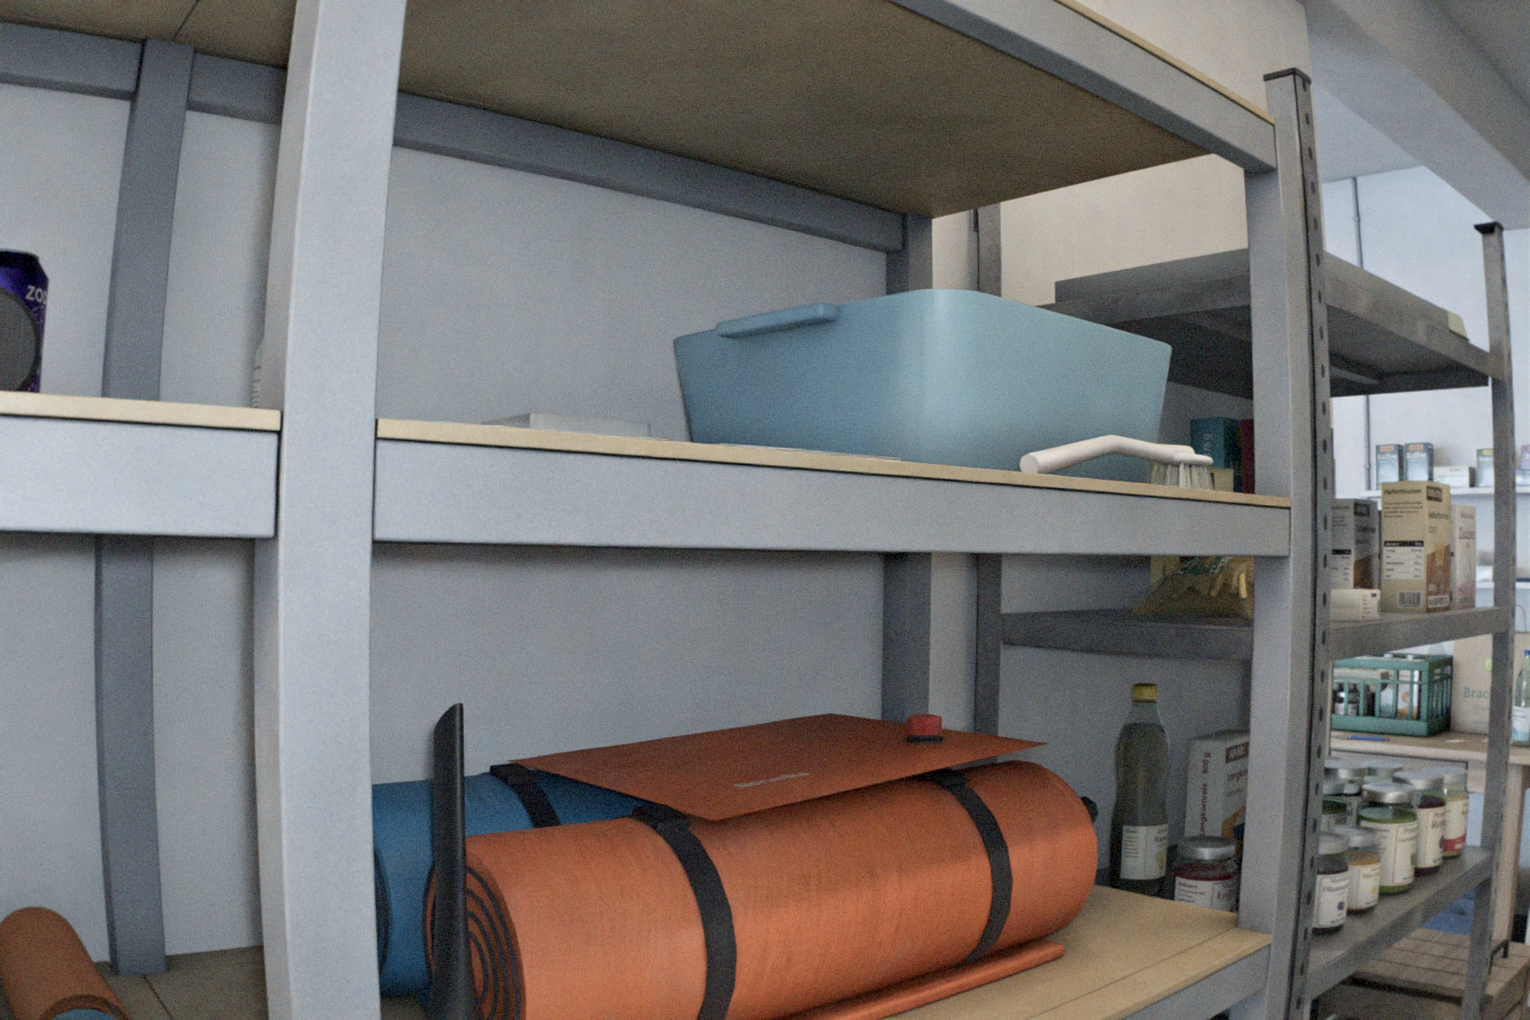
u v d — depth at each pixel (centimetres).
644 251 117.4
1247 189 102.3
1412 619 129.6
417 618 101.8
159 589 87.5
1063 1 79.4
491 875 67.1
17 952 68.3
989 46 87.8
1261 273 101.3
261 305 93.1
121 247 81.7
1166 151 109.4
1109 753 166.0
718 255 123.2
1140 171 174.5
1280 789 98.1
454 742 62.3
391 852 78.3
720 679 122.5
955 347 83.2
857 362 88.0
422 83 95.8
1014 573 152.5
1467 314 372.9
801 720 110.6
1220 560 122.6
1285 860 98.4
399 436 48.9
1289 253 100.0
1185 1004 88.2
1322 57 243.4
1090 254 165.0
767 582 126.6
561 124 106.9
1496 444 161.0
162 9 77.4
